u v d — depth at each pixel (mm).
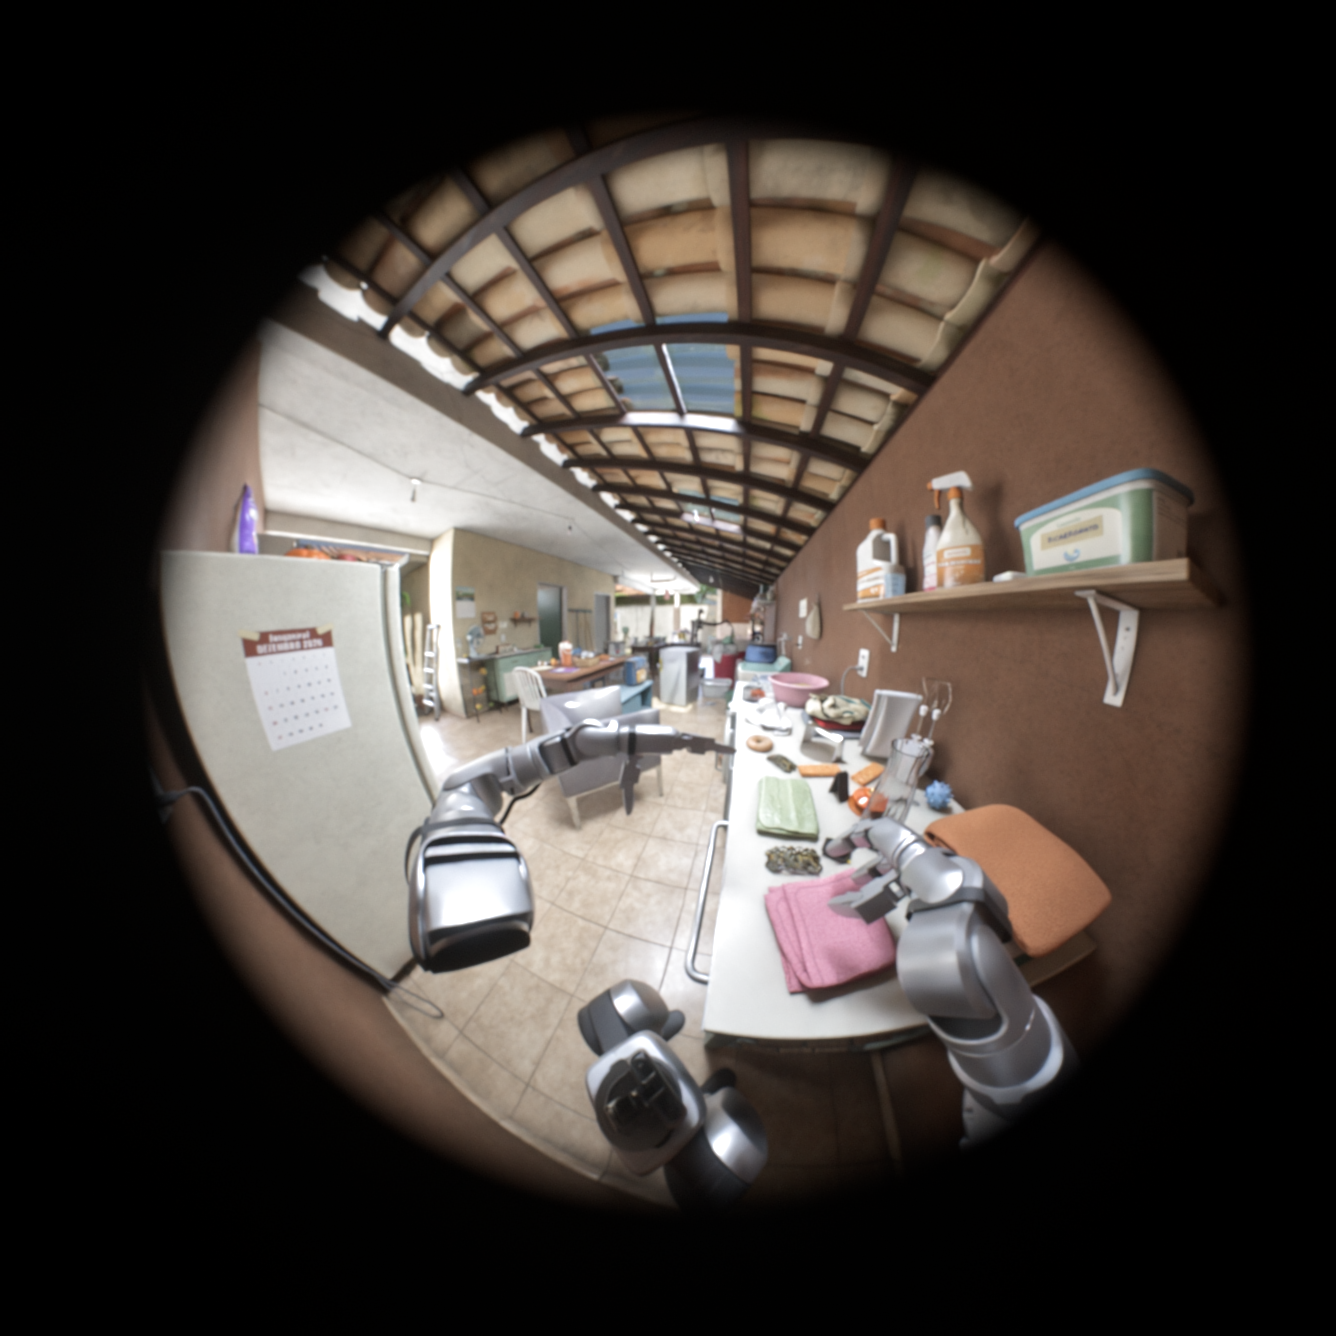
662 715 3197
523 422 1087
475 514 1890
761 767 599
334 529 880
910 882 102
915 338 226
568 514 2432
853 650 1041
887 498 635
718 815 1417
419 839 433
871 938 145
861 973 114
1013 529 220
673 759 2120
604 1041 104
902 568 559
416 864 63
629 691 2717
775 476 1385
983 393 162
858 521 891
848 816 387
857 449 831
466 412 681
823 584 1469
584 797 1500
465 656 2322
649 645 4891
